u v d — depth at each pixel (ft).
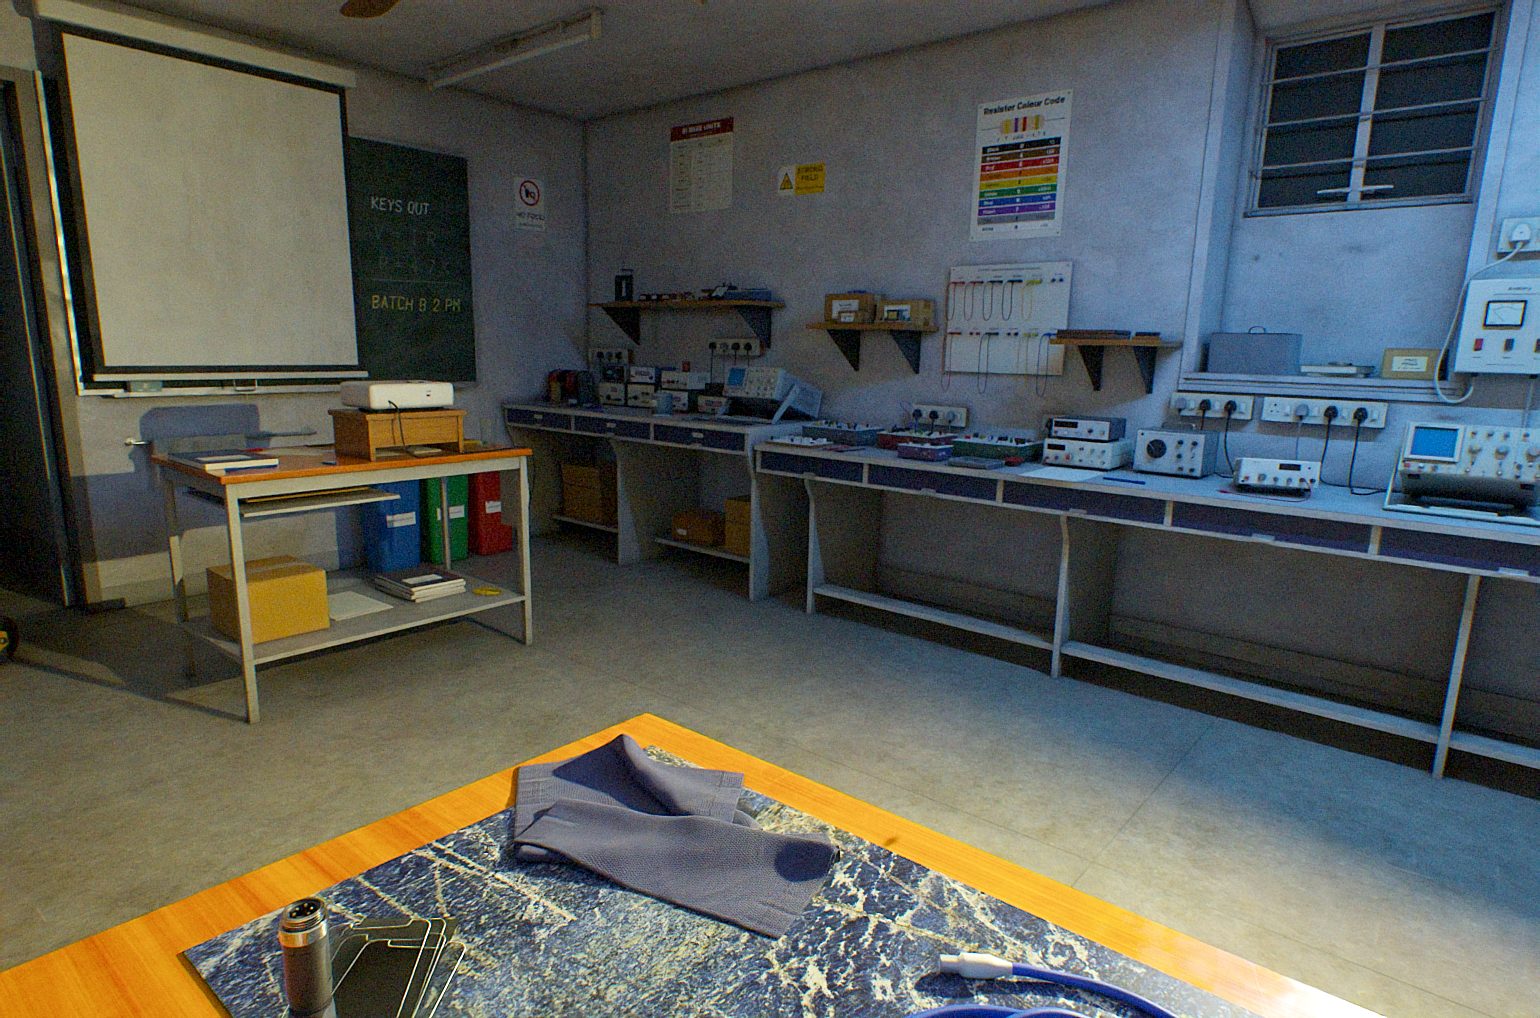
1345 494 9.256
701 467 16.342
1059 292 11.552
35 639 11.091
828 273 13.919
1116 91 10.815
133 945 1.946
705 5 11.084
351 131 13.840
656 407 14.393
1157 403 11.017
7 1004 1.769
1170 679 10.554
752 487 13.054
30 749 8.198
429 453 10.191
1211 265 10.621
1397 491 9.434
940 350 12.847
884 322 12.399
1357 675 9.932
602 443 18.087
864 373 13.748
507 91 15.148
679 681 10.169
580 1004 1.795
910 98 12.594
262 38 12.684
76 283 11.474
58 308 11.402
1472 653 9.330
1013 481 10.326
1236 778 8.134
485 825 2.445
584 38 11.466
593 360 17.701
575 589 13.813
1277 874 6.647
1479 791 7.986
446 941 1.971
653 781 2.605
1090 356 11.132
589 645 11.301
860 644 11.556
